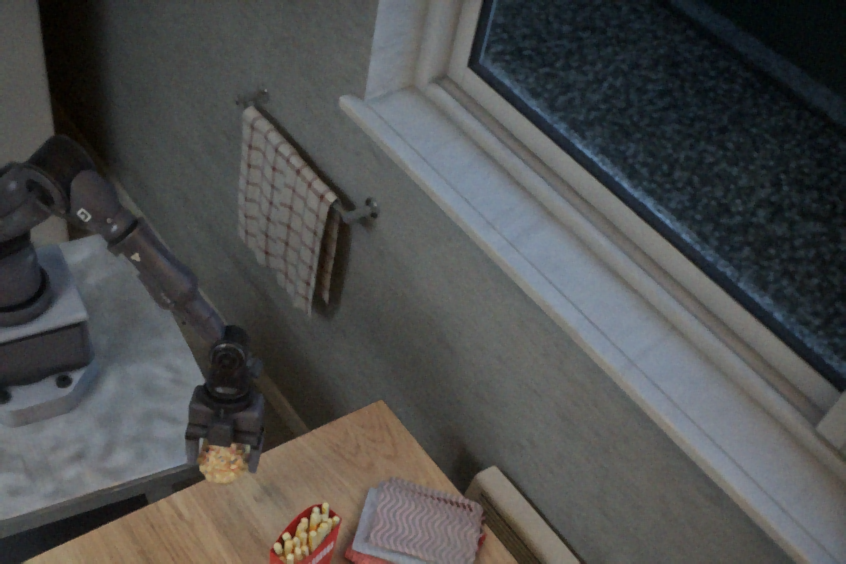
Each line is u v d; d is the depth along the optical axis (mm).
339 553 1577
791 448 1387
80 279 1899
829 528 1314
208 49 2214
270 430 2634
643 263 1547
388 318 2007
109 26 2641
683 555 1534
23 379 1677
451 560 1546
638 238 1554
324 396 2405
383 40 1704
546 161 1660
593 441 1610
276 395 2623
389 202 1841
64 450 1673
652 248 1538
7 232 1415
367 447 1698
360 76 1764
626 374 1447
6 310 1573
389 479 1663
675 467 1473
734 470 1360
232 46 2116
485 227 1609
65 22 2909
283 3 1883
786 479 1356
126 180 2992
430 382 1966
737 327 1459
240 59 2108
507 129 1711
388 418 1736
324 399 2411
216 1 2099
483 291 1704
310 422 2535
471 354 1808
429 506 1607
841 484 1357
